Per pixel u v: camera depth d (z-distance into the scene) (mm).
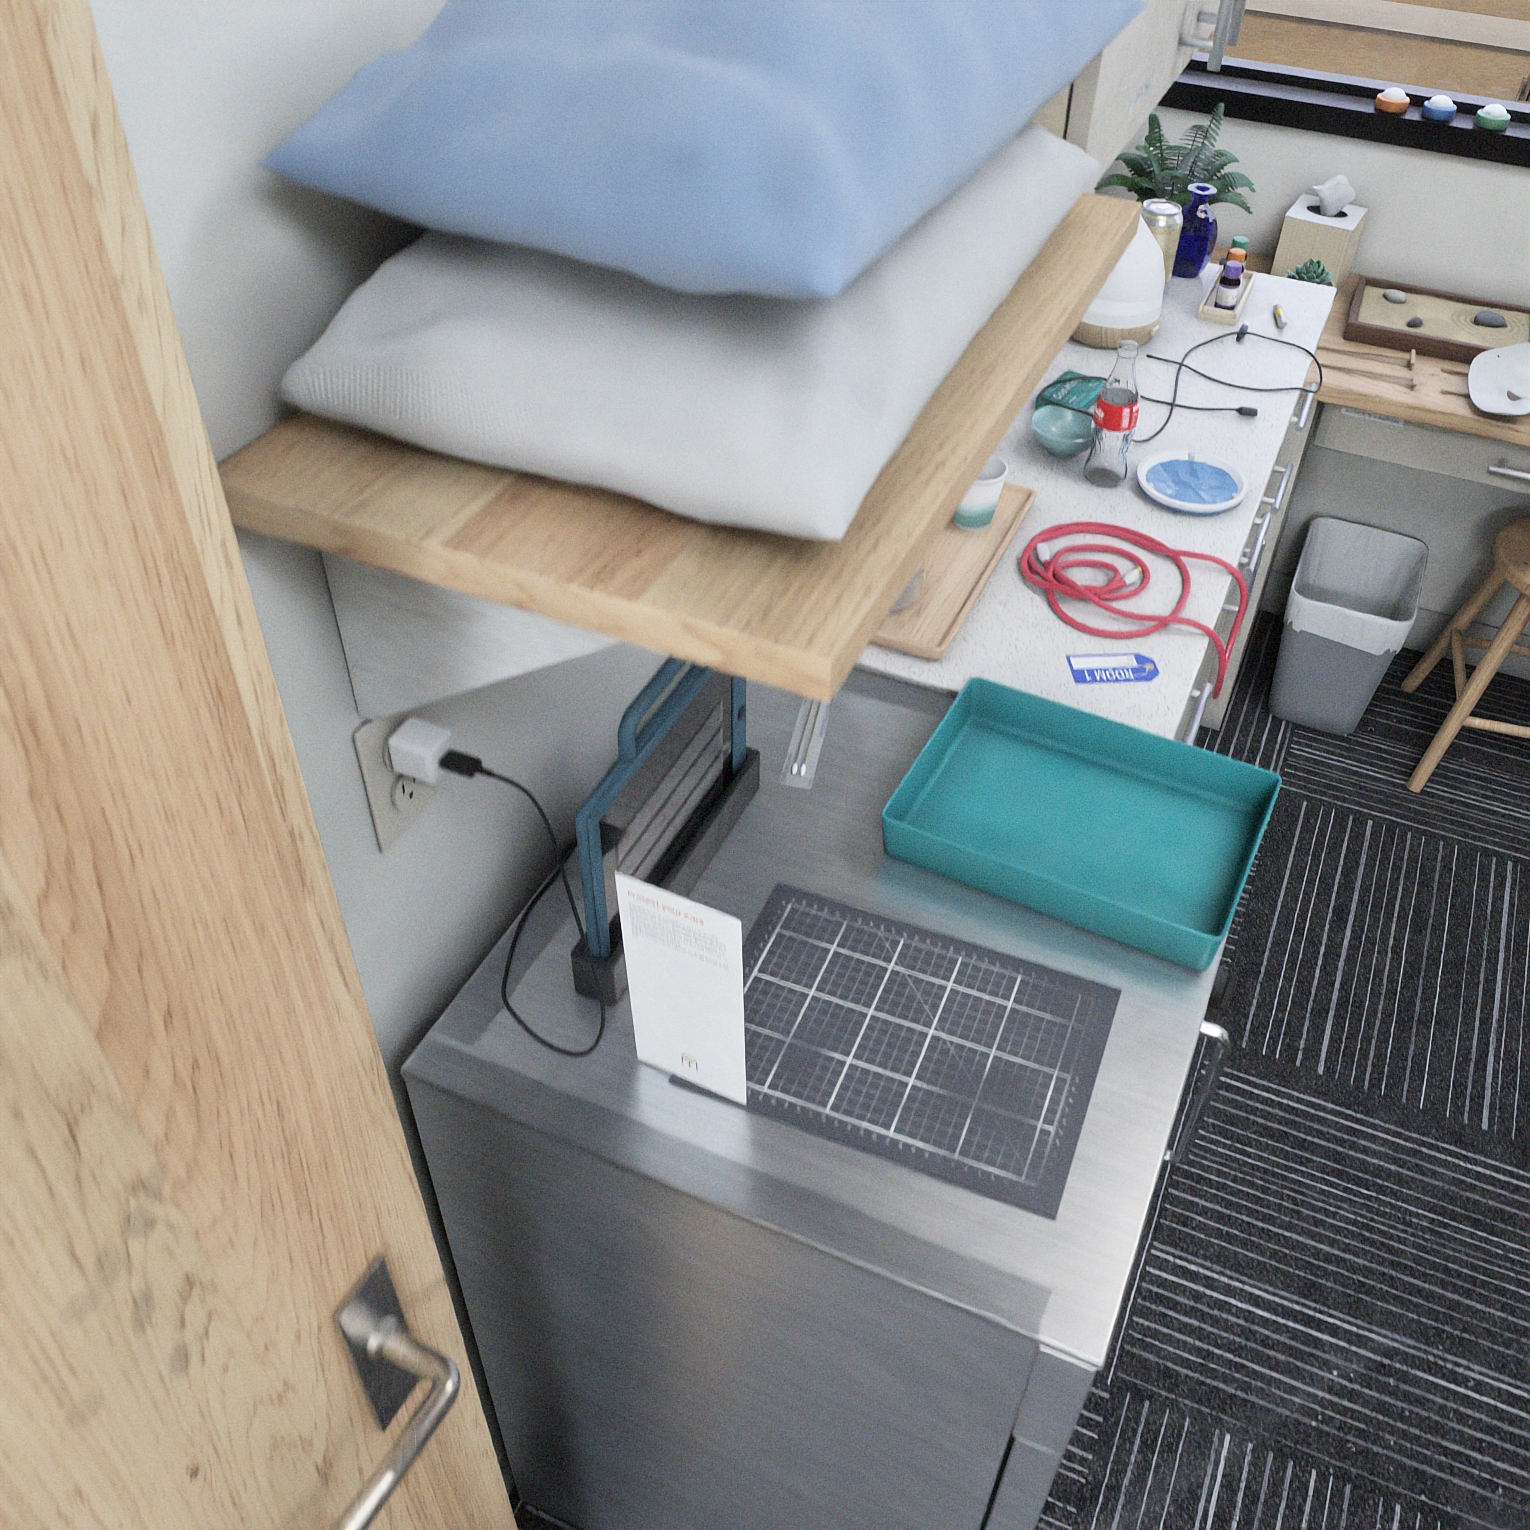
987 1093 1080
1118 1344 1878
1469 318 2392
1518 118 2375
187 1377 662
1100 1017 1134
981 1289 968
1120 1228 1003
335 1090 702
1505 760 2739
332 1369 792
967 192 839
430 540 712
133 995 546
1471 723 2573
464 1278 1302
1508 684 2910
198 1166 618
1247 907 2449
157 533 483
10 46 380
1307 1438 1792
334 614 898
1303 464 2842
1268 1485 1749
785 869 1250
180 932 559
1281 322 2040
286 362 789
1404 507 2810
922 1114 1065
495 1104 1068
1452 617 2907
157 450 472
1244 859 1260
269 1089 650
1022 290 936
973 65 718
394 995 1112
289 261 768
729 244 616
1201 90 2483
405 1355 808
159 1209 603
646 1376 1268
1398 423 2291
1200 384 1915
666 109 625
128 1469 641
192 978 575
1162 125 2353
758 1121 1062
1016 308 916
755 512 676
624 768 1051
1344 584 2858
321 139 684
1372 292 2461
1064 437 1790
